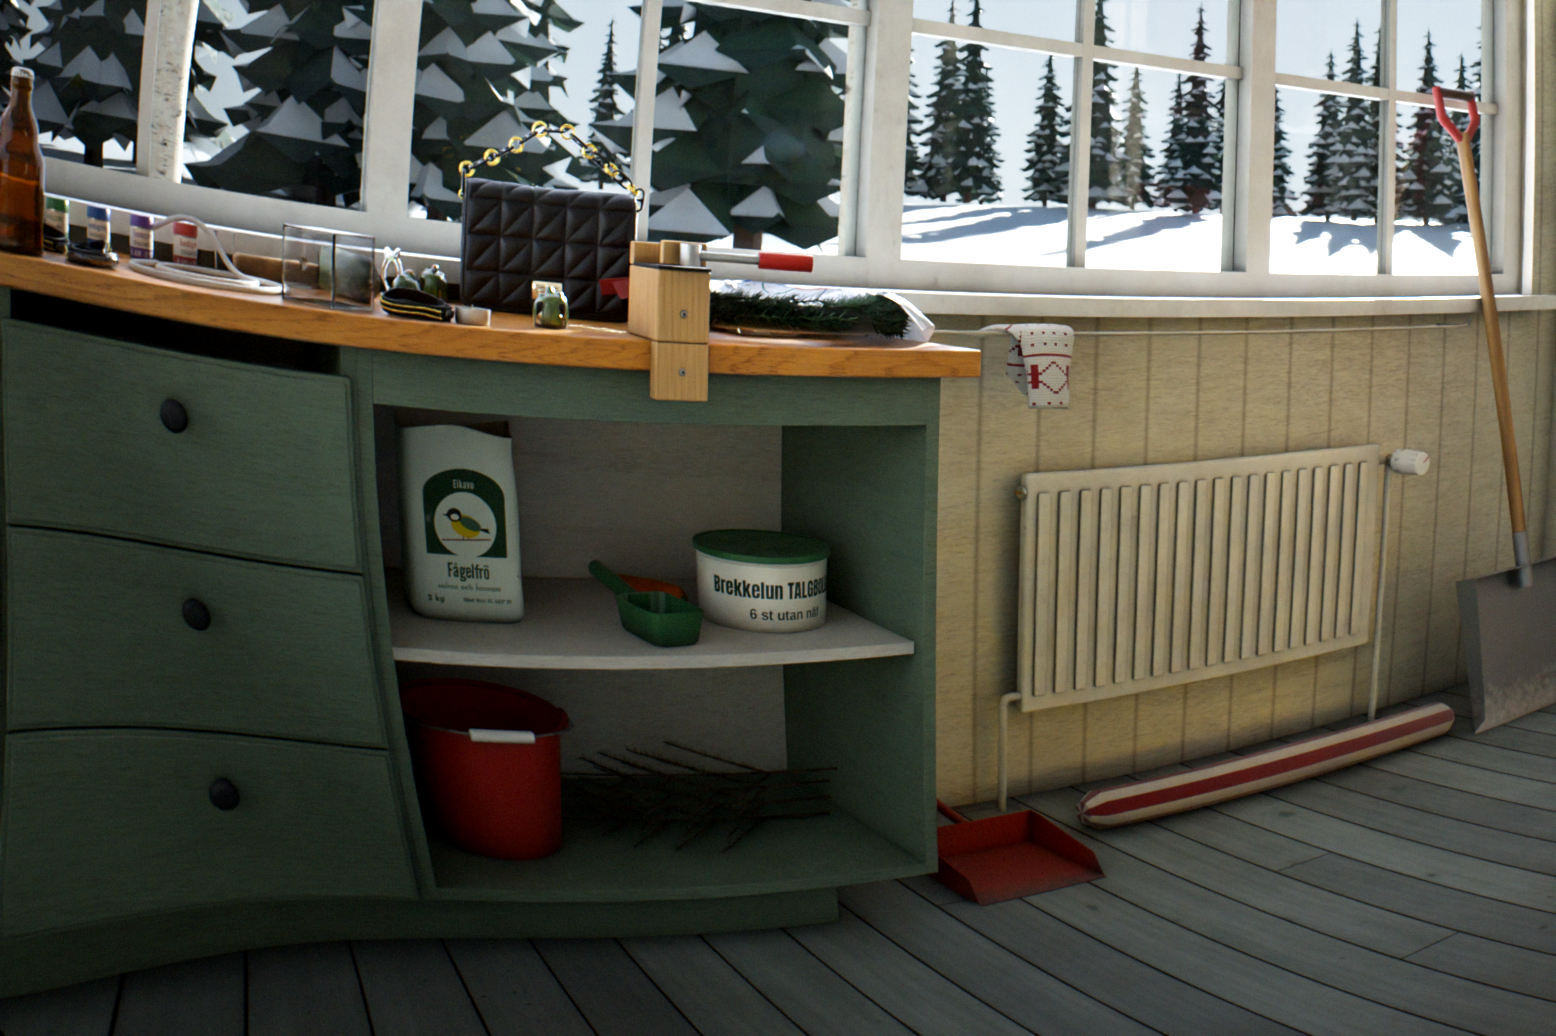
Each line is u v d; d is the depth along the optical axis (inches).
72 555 37.49
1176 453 95.03
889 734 64.70
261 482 44.26
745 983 50.27
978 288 88.62
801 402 61.27
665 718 68.92
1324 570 99.07
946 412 84.49
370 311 50.44
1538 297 117.35
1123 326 93.52
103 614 37.80
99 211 48.84
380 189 66.13
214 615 41.23
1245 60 105.71
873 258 84.31
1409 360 110.47
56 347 38.90
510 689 58.98
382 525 60.94
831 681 69.65
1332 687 101.79
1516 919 60.81
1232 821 79.72
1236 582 93.65
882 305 65.07
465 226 61.62
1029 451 87.80
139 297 41.47
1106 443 91.54
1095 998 53.36
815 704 70.82
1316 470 99.40
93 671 36.96
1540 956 55.34
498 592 55.68
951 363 64.55
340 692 44.24
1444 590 110.76
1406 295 113.00
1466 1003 50.89
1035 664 82.90
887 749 64.71
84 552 37.88
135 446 40.59
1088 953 58.88
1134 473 89.72
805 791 69.57
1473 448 114.48
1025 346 83.07
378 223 65.80
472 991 42.26
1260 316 97.39
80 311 51.33
